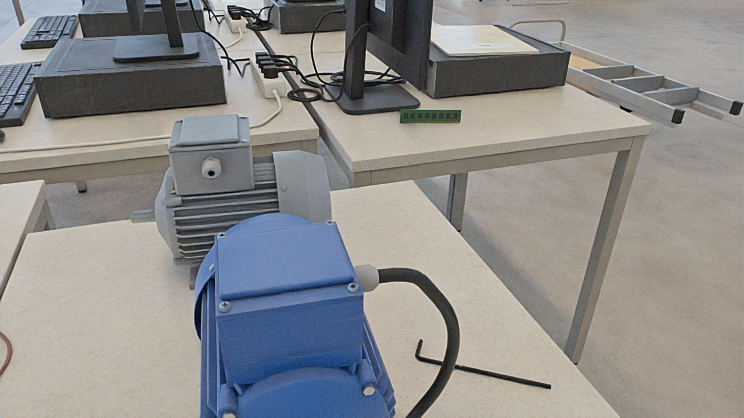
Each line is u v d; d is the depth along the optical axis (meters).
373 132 1.124
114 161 1.042
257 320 0.340
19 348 0.574
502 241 2.137
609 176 2.664
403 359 0.570
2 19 5.668
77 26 1.947
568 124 1.185
